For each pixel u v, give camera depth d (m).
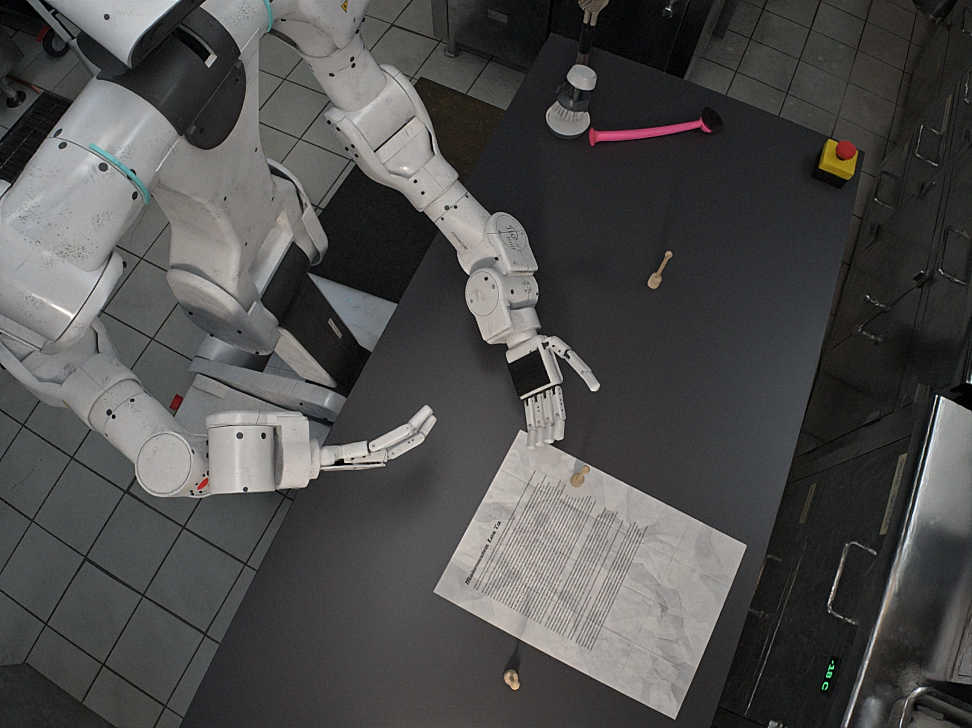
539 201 1.208
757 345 1.122
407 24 2.409
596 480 1.033
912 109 2.185
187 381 1.895
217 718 0.894
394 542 0.991
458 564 0.983
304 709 0.904
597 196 1.217
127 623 1.656
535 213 1.199
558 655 0.942
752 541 1.007
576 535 1.003
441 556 0.986
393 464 1.032
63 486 1.773
